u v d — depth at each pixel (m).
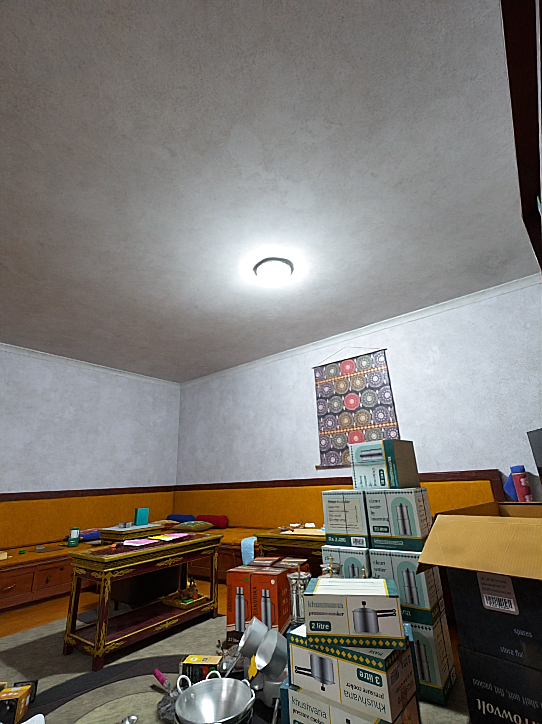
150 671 1.990
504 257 2.967
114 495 4.766
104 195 2.147
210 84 1.579
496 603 1.105
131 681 1.896
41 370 4.500
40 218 2.302
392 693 1.055
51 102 1.620
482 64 1.552
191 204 2.248
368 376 4.073
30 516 3.949
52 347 4.363
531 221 1.516
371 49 1.478
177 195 2.173
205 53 1.464
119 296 3.281
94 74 1.519
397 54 1.500
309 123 1.773
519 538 1.023
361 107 1.708
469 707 1.110
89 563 2.290
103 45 1.422
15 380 4.243
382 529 1.936
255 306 3.590
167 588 3.031
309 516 3.995
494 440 3.181
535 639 1.019
